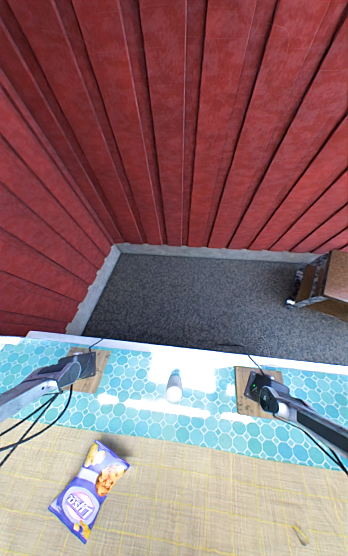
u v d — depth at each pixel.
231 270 1.662
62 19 0.497
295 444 0.410
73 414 0.450
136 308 1.408
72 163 0.902
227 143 0.764
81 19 0.486
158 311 1.389
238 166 0.842
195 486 0.369
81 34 0.519
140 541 0.326
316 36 0.487
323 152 0.752
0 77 0.594
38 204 0.793
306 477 0.376
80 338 0.580
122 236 1.544
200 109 0.650
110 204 1.161
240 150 0.773
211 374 0.505
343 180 0.864
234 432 0.424
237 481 0.373
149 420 0.441
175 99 0.629
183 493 0.363
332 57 0.511
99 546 0.324
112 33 0.504
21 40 0.539
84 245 1.171
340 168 0.824
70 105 0.672
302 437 0.417
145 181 0.968
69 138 0.800
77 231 1.083
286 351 1.182
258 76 0.559
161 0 0.448
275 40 0.491
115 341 0.573
